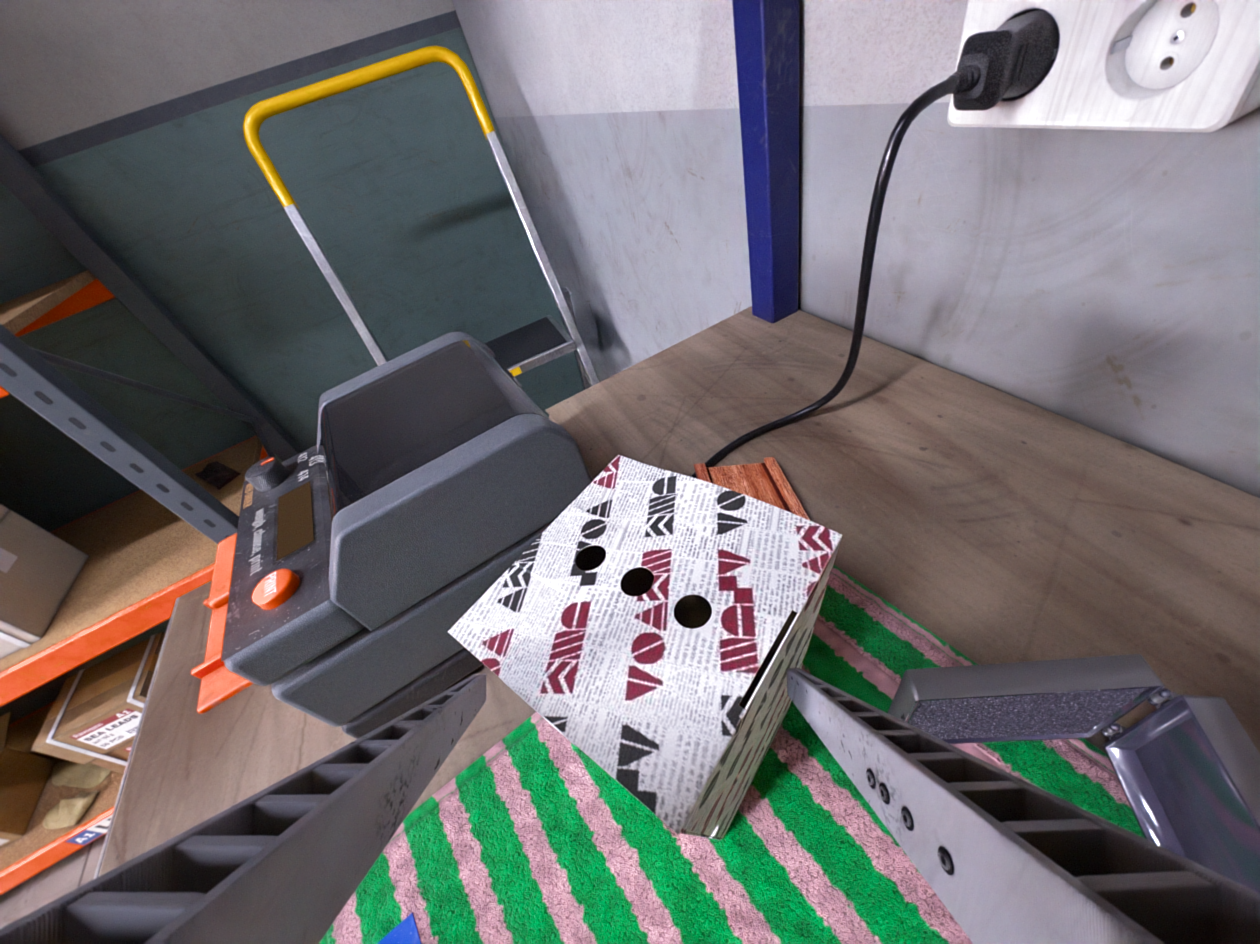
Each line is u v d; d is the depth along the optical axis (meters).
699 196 0.630
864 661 0.268
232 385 1.212
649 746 0.122
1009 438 0.358
